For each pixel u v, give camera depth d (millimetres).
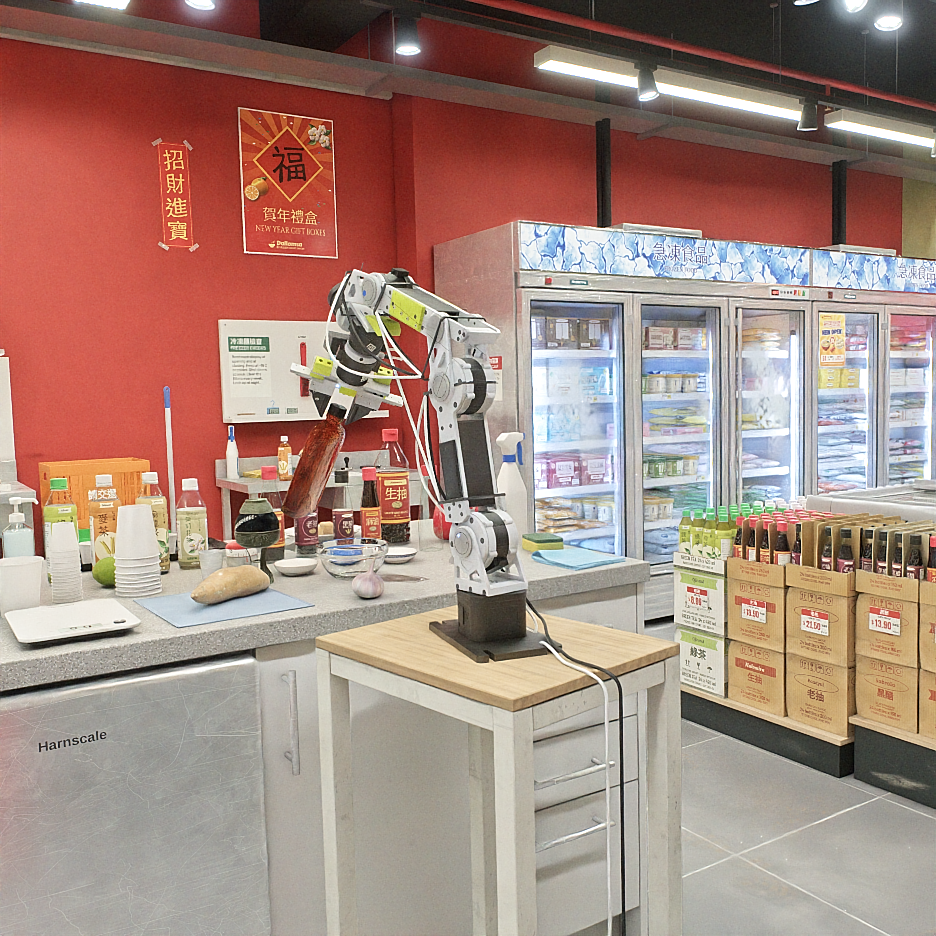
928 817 2636
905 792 2760
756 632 3167
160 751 1362
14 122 4030
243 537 1740
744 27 5256
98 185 4223
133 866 1351
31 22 3715
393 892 1631
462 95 4760
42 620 1427
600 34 5304
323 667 1390
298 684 1515
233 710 1418
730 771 2987
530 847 1124
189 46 4009
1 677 1263
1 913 1261
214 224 4510
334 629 1521
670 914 1330
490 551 1314
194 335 4488
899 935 2076
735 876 2344
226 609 1541
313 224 4769
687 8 4973
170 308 4422
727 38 5414
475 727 1605
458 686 1163
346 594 1644
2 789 1253
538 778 1787
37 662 1286
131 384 4347
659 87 4550
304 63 4248
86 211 4203
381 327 1454
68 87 4136
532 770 1121
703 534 3340
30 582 1528
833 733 2940
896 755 2778
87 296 4224
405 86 4599
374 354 1555
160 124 4352
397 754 1620
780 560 3074
